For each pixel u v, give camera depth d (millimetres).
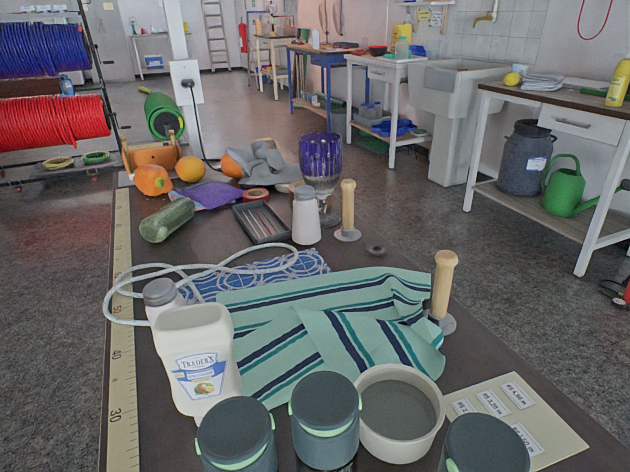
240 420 318
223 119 5272
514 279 2073
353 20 4461
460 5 3006
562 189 2184
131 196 994
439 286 530
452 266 508
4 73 2992
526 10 2525
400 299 590
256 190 961
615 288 1986
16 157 4091
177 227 822
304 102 5111
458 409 445
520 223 2592
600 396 1450
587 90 2000
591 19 2190
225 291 646
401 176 3356
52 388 1547
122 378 495
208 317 376
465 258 2255
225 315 379
